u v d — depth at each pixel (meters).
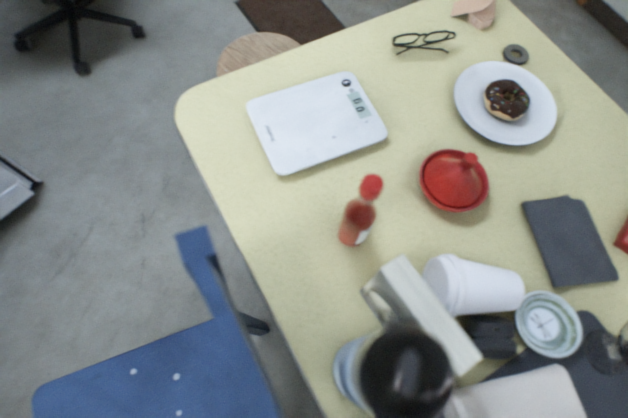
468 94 0.710
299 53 0.736
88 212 1.368
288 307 0.544
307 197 0.615
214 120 0.663
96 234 1.337
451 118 0.696
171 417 0.737
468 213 0.621
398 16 0.794
